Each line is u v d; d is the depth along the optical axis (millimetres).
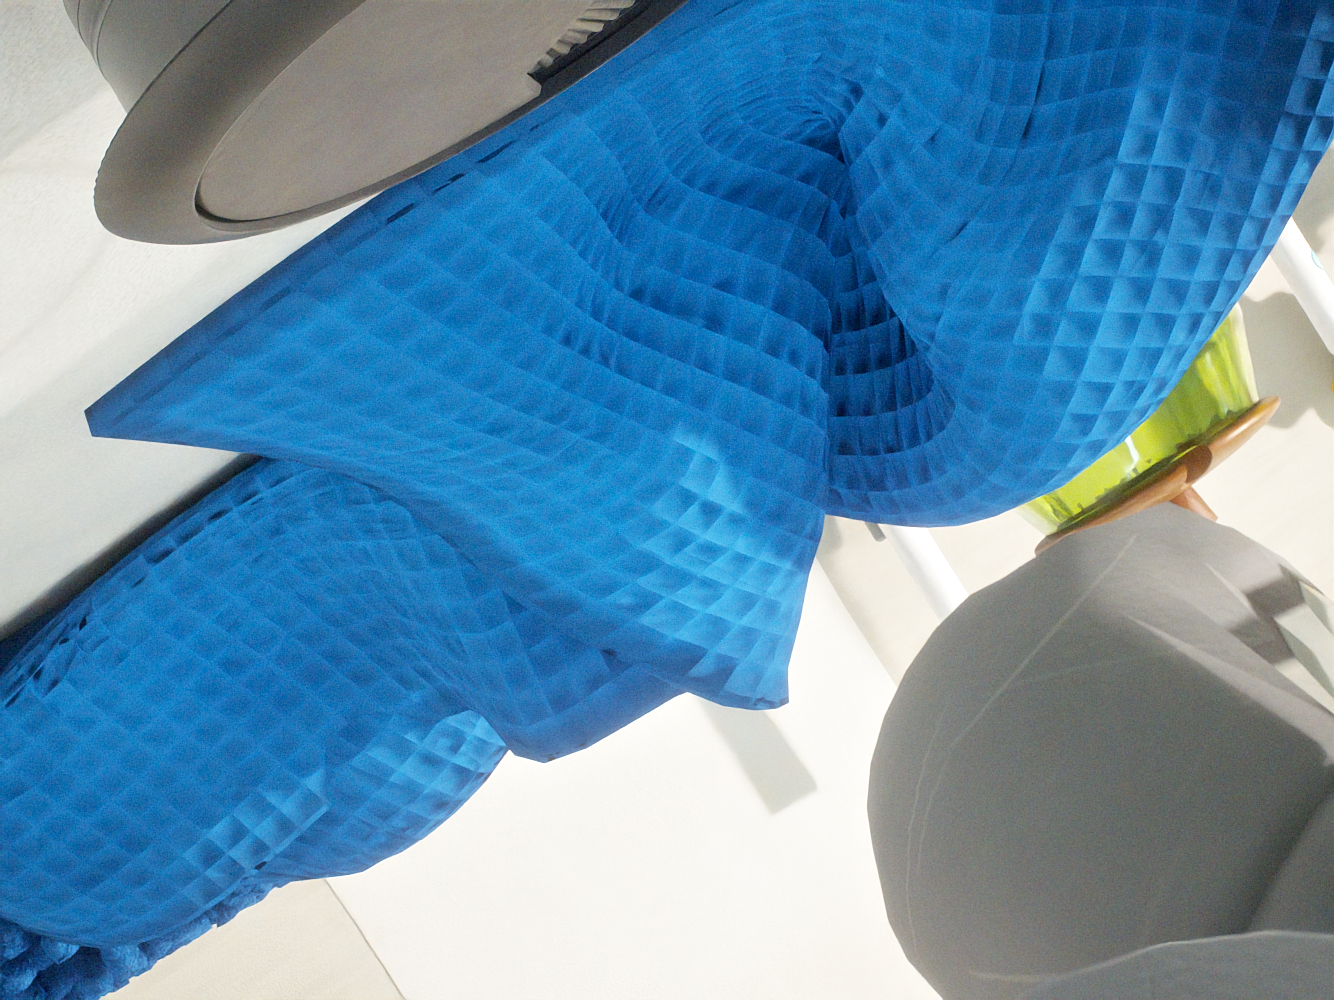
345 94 151
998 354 332
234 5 131
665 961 818
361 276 268
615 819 824
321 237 265
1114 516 494
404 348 279
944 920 72
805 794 843
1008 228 312
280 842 403
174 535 360
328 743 398
